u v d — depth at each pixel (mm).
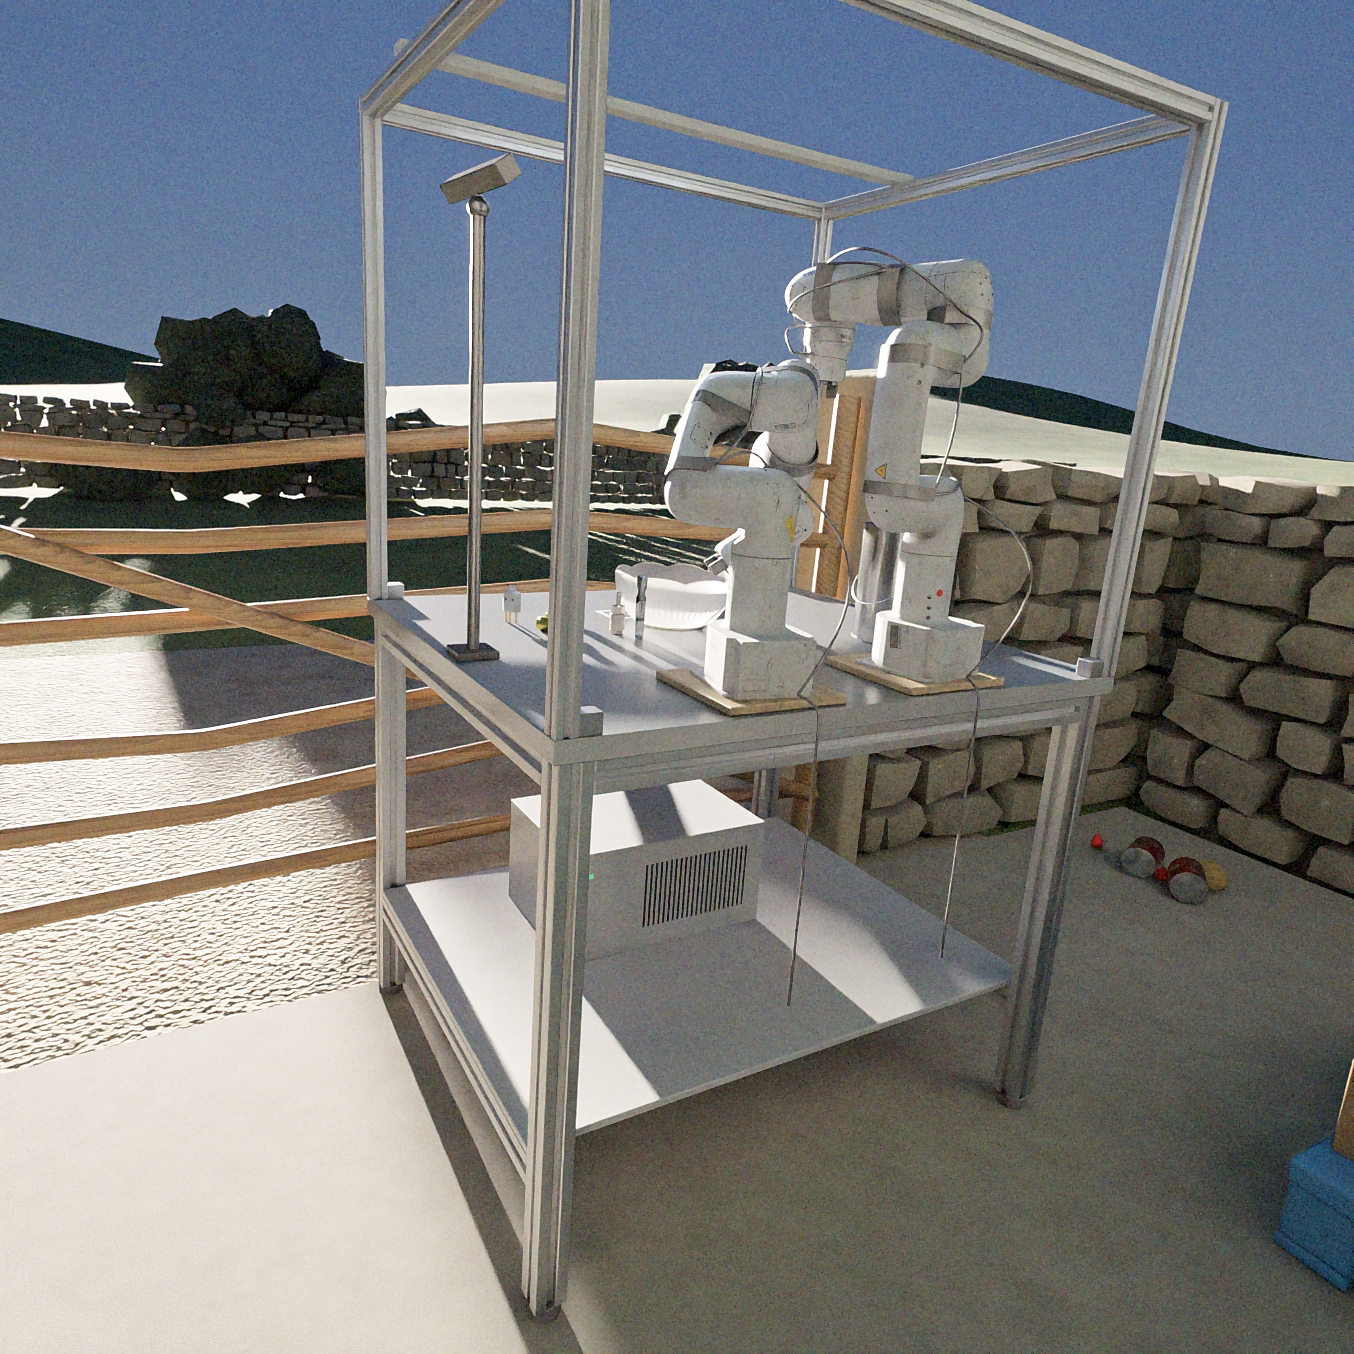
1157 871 2628
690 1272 1317
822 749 1235
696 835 1675
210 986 1884
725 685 1194
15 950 1968
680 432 1254
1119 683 3060
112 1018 1774
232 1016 1798
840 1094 1688
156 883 1770
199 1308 1226
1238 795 2895
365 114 1508
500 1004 1486
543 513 1978
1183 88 1258
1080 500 2887
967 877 2572
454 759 2003
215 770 2968
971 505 2566
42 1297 1231
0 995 1823
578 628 998
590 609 1754
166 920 2109
